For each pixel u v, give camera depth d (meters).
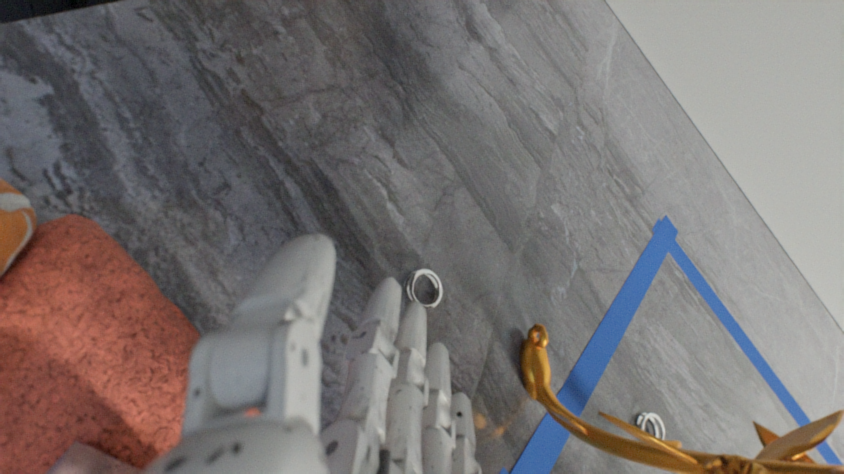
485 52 0.351
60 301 0.134
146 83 0.207
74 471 0.113
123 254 0.151
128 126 0.196
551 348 0.281
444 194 0.278
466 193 0.289
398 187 0.262
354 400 0.124
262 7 0.255
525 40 0.387
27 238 0.128
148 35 0.215
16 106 0.177
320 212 0.230
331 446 0.110
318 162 0.240
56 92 0.186
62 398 0.130
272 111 0.236
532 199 0.320
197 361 0.060
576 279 0.316
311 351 0.068
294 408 0.058
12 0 0.477
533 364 0.256
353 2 0.294
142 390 0.138
